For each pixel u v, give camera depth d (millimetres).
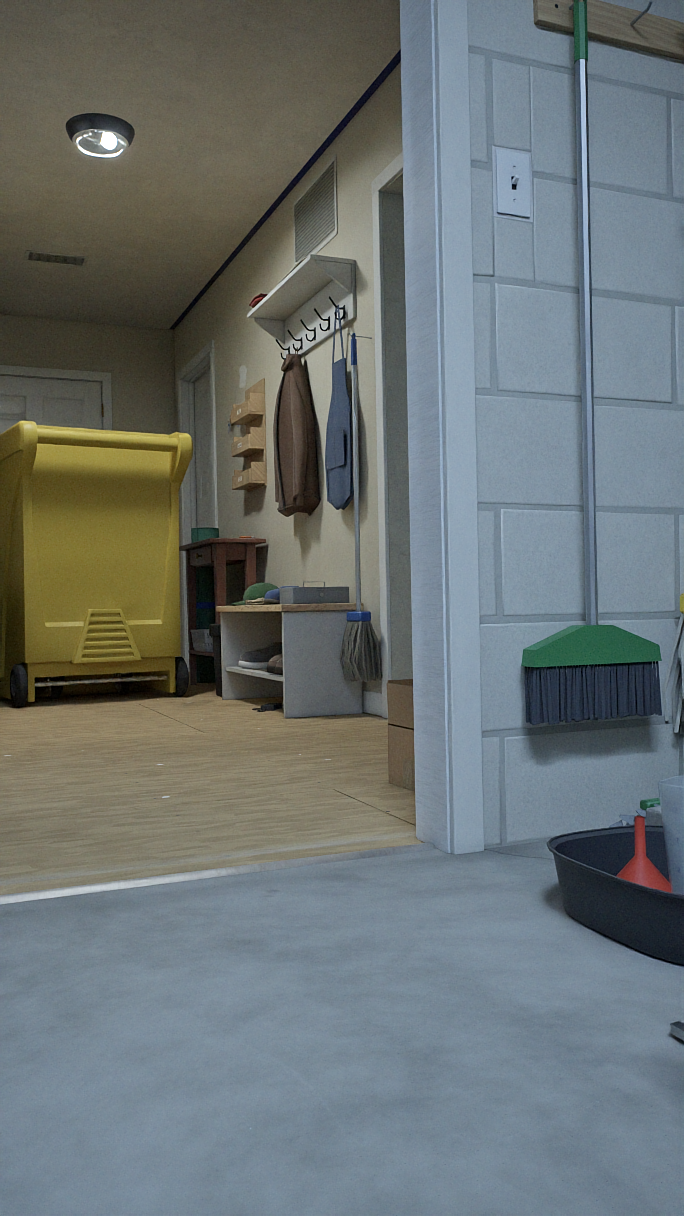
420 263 1785
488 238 1767
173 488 4846
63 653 4582
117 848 1816
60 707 4504
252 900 1476
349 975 1169
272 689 4806
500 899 1456
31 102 3865
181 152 4314
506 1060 944
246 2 3254
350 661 3846
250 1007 1081
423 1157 781
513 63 1790
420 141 1777
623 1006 1064
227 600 5895
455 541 1723
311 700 3922
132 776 2598
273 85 3775
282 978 1163
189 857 1740
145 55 3553
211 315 6108
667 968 1171
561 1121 831
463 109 1734
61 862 1722
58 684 4634
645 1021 1025
